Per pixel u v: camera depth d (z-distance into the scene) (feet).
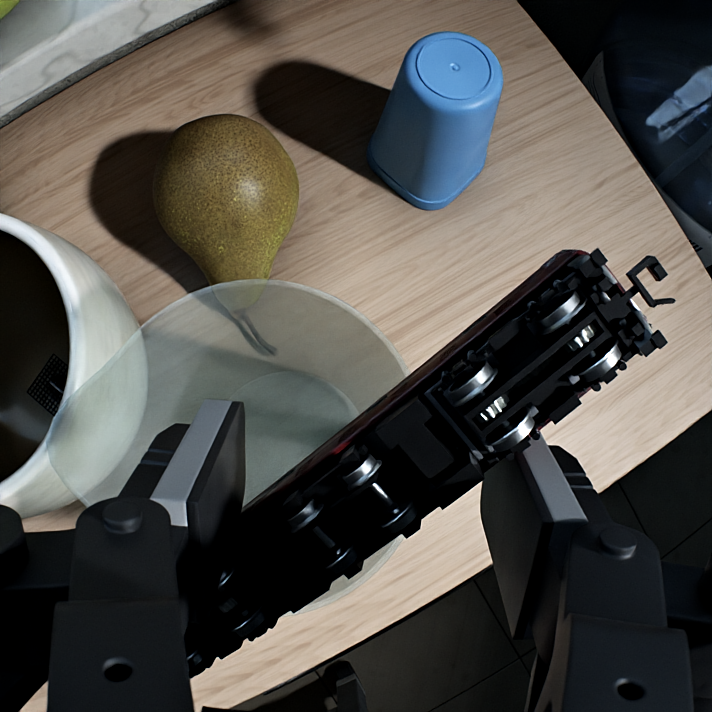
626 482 3.804
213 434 0.333
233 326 1.210
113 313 0.866
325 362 1.206
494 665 3.588
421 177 1.159
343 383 1.201
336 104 1.295
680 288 1.261
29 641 0.230
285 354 1.205
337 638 1.122
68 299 0.769
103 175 1.251
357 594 1.138
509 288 1.244
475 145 1.086
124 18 0.810
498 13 1.355
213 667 1.103
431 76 0.958
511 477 0.333
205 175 0.999
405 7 1.346
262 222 1.050
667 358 1.235
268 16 1.328
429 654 3.589
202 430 0.337
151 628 0.171
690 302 1.257
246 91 1.293
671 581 0.248
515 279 1.248
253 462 1.170
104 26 0.802
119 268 1.220
